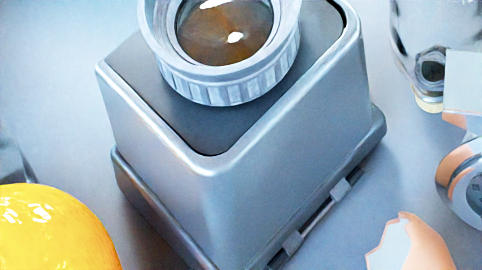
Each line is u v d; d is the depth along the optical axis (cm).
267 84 28.4
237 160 27.6
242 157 27.7
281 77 28.7
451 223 34.9
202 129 28.3
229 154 27.6
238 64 26.8
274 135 28.6
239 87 27.7
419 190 35.7
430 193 35.6
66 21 41.1
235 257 31.5
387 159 36.5
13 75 39.7
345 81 30.7
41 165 37.3
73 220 29.3
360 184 36.0
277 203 31.7
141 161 32.0
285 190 31.6
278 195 31.4
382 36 39.7
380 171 36.2
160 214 33.3
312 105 29.7
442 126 37.1
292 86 28.7
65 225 28.9
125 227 35.6
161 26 28.8
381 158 36.5
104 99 30.9
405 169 36.2
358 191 35.8
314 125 30.6
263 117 28.2
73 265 28.2
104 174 36.9
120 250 35.1
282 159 30.1
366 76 32.2
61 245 28.2
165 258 34.8
